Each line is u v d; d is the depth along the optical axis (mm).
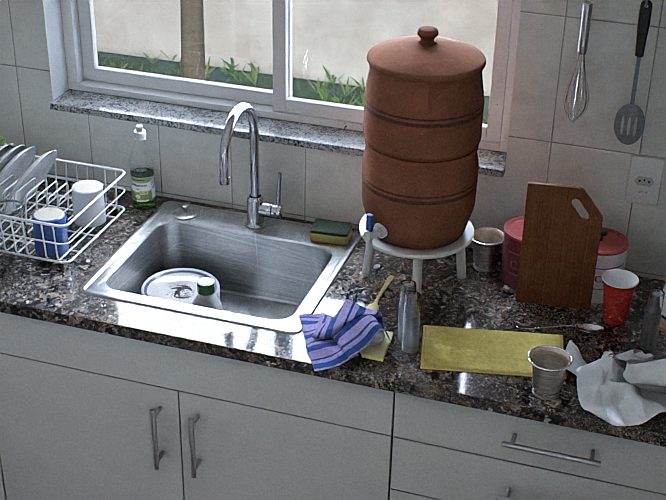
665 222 2807
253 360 2576
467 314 2709
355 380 2515
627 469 2455
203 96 3175
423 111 2512
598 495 2507
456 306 2738
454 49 2557
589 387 2429
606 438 2436
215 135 3079
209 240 3060
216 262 3080
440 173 2589
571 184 2837
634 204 2811
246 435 2735
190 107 3155
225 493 2839
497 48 2831
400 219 2643
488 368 2518
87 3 3150
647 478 2450
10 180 3090
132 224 3054
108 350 2746
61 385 2843
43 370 2839
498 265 2903
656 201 2781
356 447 2650
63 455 2951
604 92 2709
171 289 2981
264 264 3038
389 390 2500
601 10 2627
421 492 2652
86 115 3175
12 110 3242
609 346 2606
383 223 2676
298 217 3115
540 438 2486
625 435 2371
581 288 2709
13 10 3095
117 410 2824
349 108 3024
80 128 3200
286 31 2987
